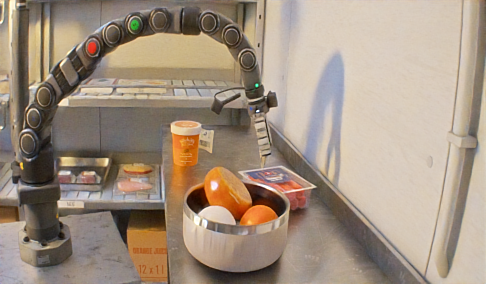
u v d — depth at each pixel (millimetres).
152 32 864
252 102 913
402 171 706
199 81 2030
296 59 1283
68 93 897
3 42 1818
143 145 2107
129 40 869
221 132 1552
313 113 1145
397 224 717
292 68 1322
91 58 871
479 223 495
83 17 1893
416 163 661
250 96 906
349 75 921
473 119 514
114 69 1973
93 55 867
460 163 515
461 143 499
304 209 963
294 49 1300
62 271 938
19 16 915
